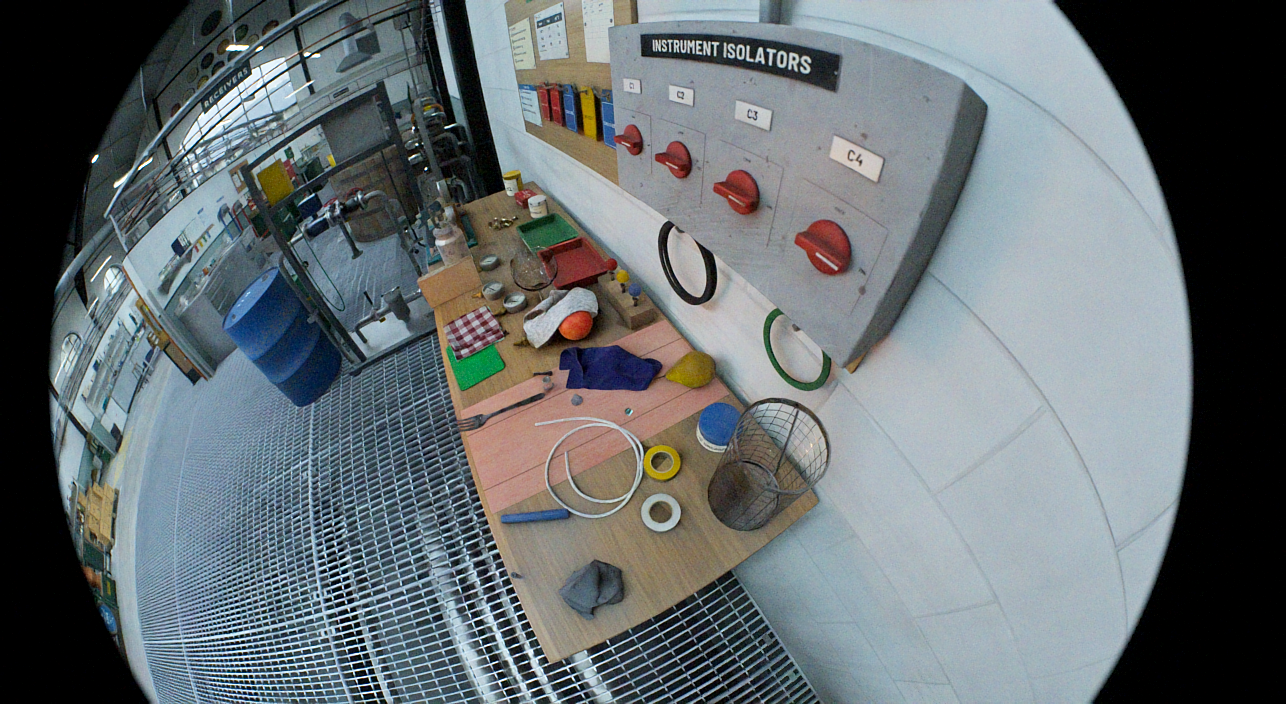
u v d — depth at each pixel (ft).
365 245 10.639
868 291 0.834
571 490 2.049
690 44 0.876
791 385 1.723
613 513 1.952
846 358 1.019
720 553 1.766
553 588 1.699
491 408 2.425
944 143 0.419
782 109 0.770
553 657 1.460
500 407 2.426
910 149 0.509
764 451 2.115
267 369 5.044
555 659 1.453
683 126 1.192
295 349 5.418
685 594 1.646
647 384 2.428
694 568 1.729
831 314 1.008
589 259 3.397
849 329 0.960
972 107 0.344
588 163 2.892
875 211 0.694
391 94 27.013
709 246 1.461
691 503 1.958
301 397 5.992
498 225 4.064
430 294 3.047
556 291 2.955
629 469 2.112
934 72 0.327
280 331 4.951
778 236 1.072
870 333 0.953
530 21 2.310
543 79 2.804
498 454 2.206
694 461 2.115
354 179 8.642
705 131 1.105
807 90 0.658
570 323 2.578
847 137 0.647
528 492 2.045
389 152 8.667
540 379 2.554
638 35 1.050
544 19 2.074
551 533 1.893
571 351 2.576
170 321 4.927
